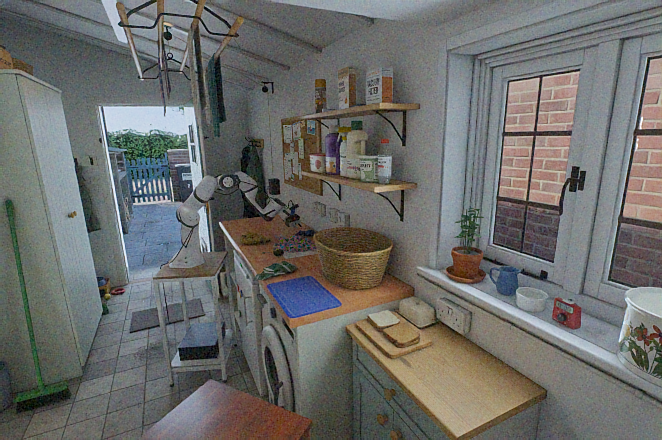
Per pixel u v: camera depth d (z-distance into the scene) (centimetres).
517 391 105.4
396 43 150.3
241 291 225.3
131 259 477.5
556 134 111.7
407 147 152.3
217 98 204.4
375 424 138.1
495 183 133.9
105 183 363.2
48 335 227.6
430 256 145.5
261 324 202.5
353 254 149.1
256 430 103.6
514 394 104.2
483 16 109.9
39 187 209.6
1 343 217.3
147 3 125.4
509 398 102.7
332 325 144.4
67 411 209.9
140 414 206.6
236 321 309.6
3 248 208.0
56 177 236.7
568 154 109.4
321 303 146.8
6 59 214.0
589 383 94.3
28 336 222.8
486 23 109.3
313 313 139.2
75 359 237.6
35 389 229.2
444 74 126.2
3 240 207.2
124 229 639.7
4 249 208.3
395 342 127.0
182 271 218.2
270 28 199.9
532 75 115.5
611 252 101.5
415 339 127.3
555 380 103.1
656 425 81.4
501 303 114.7
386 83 143.5
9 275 212.0
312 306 144.4
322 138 231.2
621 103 93.5
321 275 176.9
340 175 182.5
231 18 192.9
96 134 351.0
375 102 147.8
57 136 251.6
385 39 156.9
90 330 268.9
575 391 98.0
